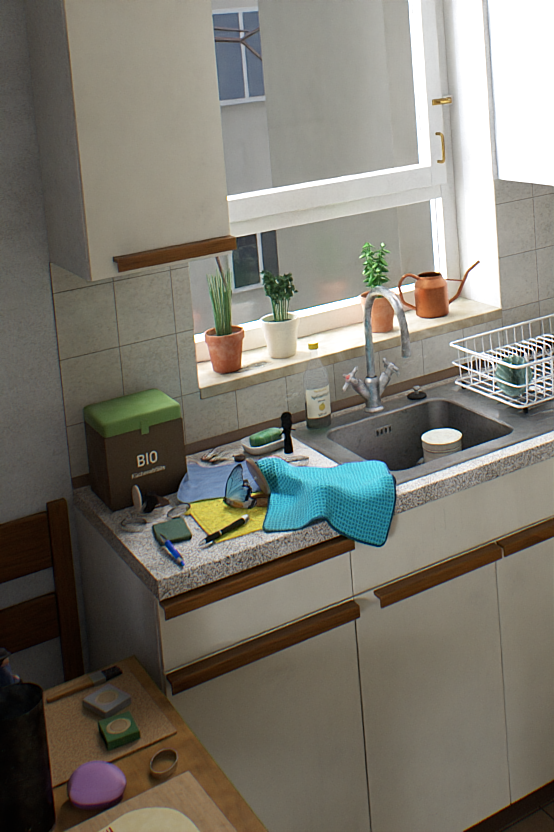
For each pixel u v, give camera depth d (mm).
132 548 2338
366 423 2984
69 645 2666
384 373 3053
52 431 2664
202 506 2509
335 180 3283
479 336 3214
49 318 2648
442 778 2617
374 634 2495
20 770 1729
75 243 2434
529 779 2765
